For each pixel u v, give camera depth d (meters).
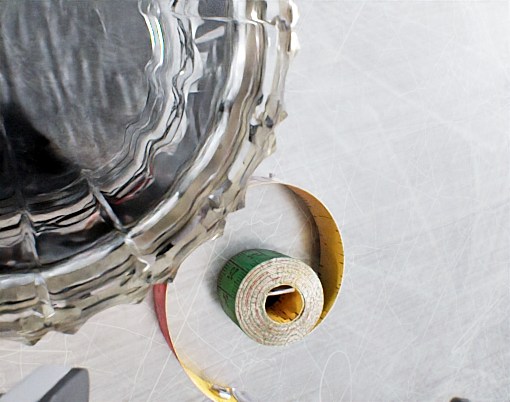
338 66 0.220
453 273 0.254
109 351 0.202
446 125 0.242
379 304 0.242
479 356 0.267
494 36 0.245
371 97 0.227
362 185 0.231
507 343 0.272
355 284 0.236
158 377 0.210
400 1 0.226
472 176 0.251
